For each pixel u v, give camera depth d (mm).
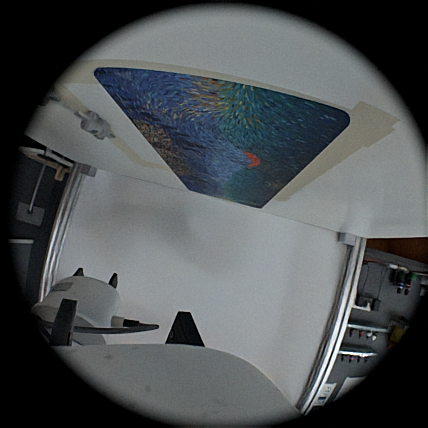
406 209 265
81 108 230
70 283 166
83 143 392
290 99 137
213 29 97
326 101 129
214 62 123
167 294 614
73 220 649
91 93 191
